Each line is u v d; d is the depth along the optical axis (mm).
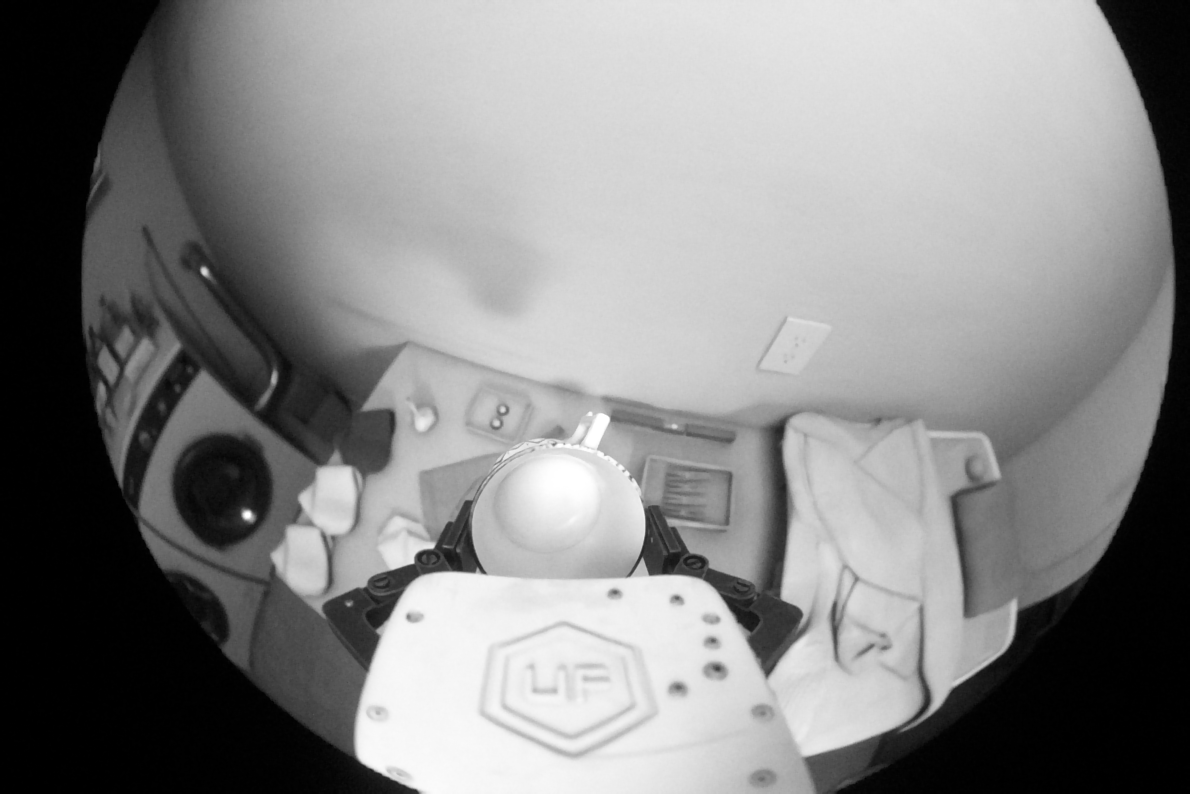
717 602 71
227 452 540
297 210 481
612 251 398
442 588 64
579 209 369
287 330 1024
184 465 335
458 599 62
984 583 190
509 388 627
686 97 268
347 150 368
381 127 337
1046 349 315
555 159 333
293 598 558
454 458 503
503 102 300
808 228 322
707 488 496
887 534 311
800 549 331
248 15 206
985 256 273
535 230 400
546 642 54
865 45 196
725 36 226
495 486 134
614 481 152
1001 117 178
